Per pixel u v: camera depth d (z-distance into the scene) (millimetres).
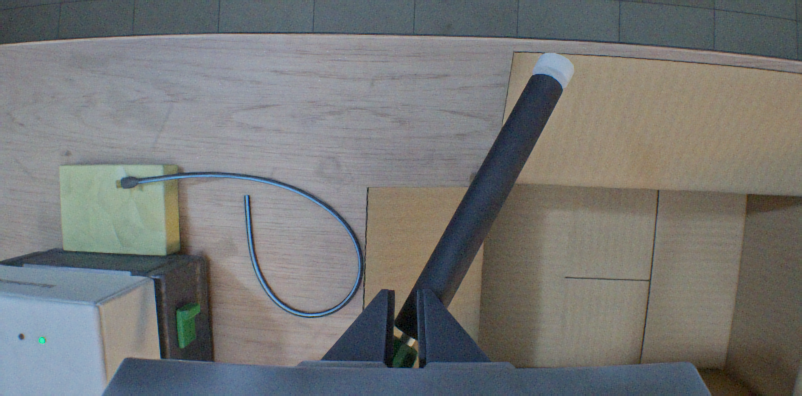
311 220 413
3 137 433
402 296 273
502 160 154
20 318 267
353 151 406
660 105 251
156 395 77
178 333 358
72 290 291
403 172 404
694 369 80
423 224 276
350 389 79
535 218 391
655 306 388
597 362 399
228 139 414
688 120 255
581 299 396
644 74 241
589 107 256
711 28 1193
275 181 408
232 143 414
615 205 389
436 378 81
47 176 431
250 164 414
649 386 77
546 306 396
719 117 252
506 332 400
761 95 240
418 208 273
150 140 420
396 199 265
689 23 1198
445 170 401
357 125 404
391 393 78
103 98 421
